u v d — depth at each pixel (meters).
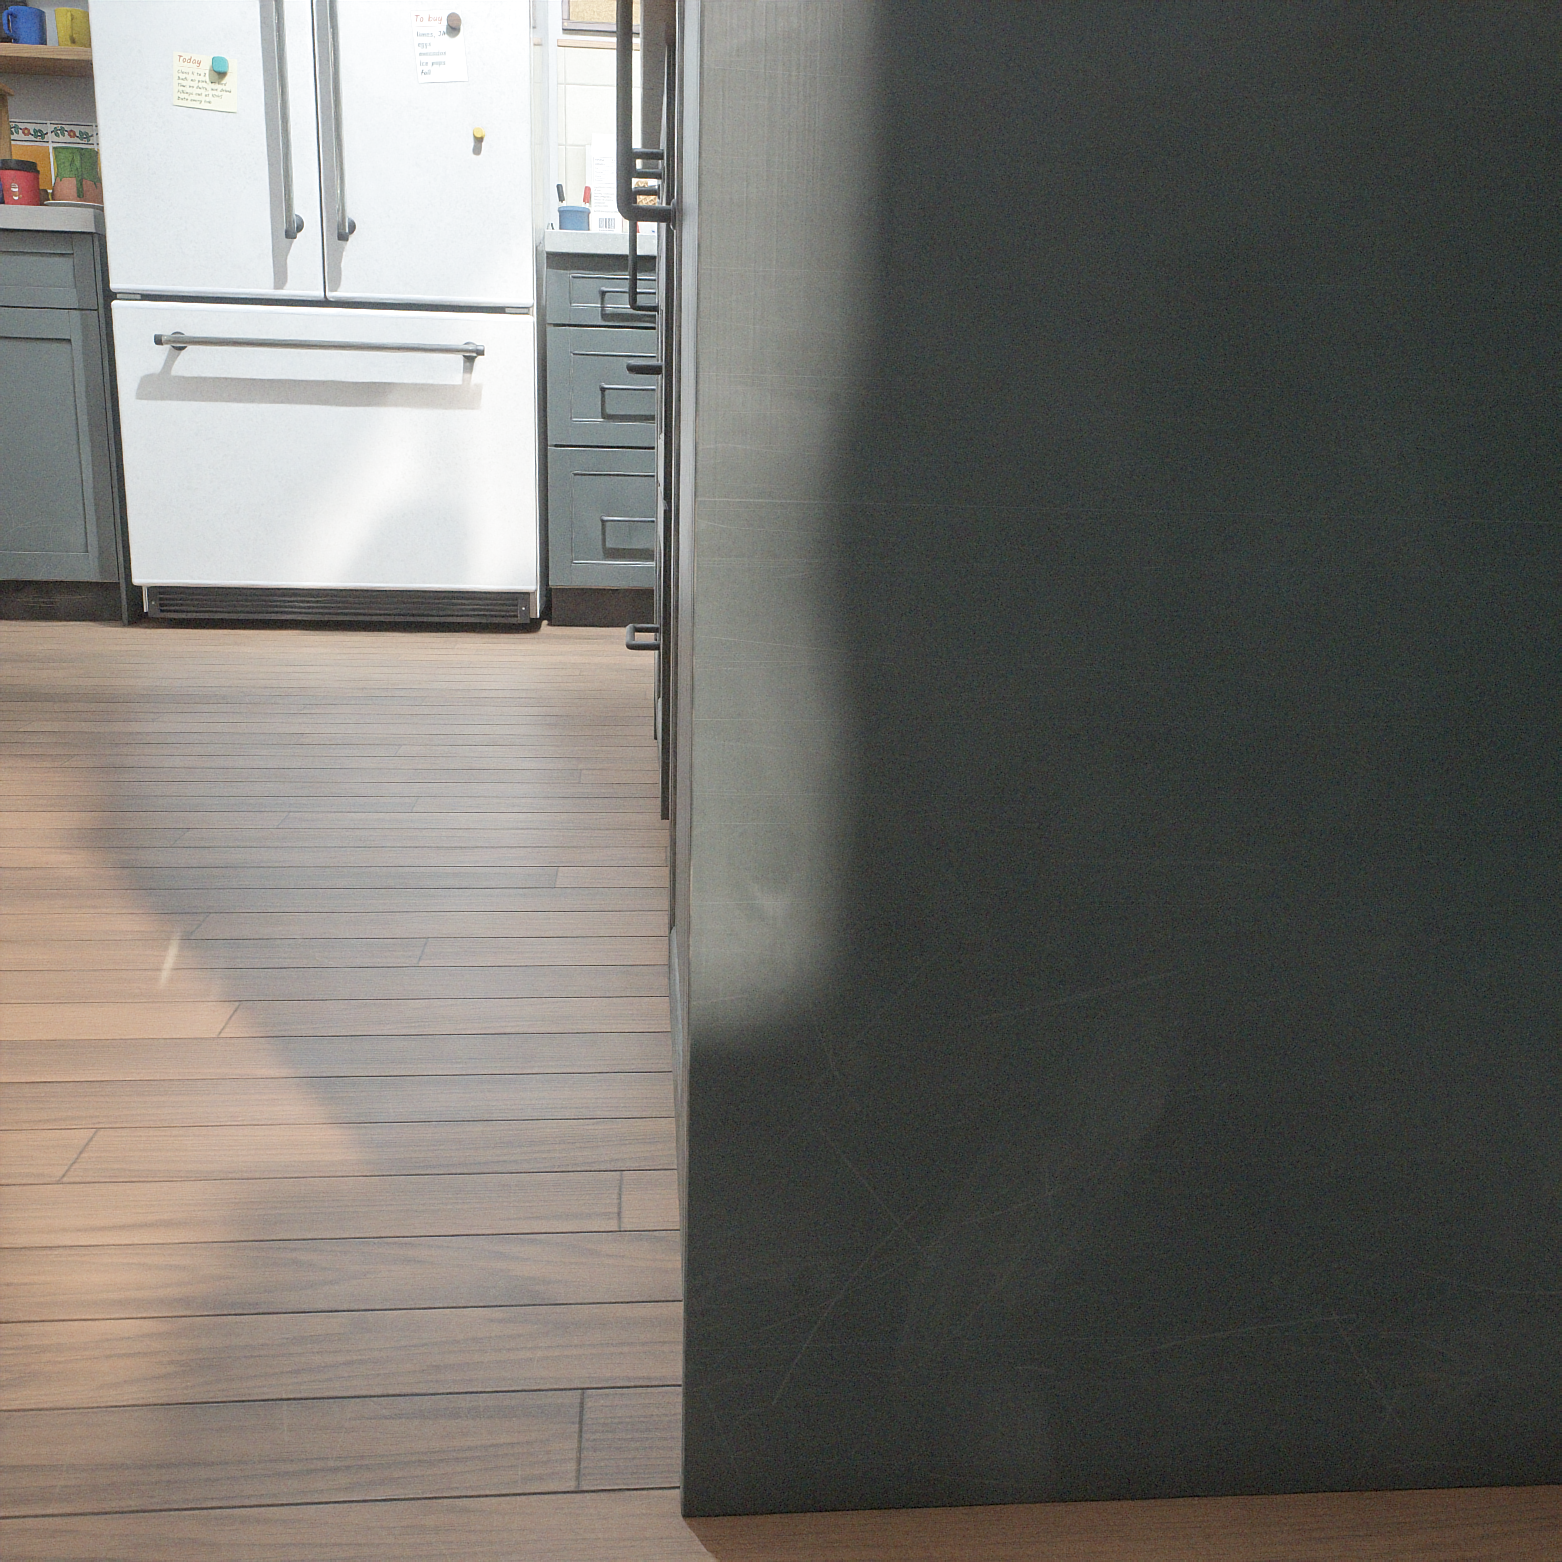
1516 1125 0.745
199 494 3.443
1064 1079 0.718
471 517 3.509
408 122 3.305
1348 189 0.635
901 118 0.612
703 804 0.671
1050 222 0.627
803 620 0.656
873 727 0.670
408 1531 0.741
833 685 0.664
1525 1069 0.739
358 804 2.063
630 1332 0.904
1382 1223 0.751
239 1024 1.331
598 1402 0.840
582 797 2.133
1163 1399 0.763
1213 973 0.712
